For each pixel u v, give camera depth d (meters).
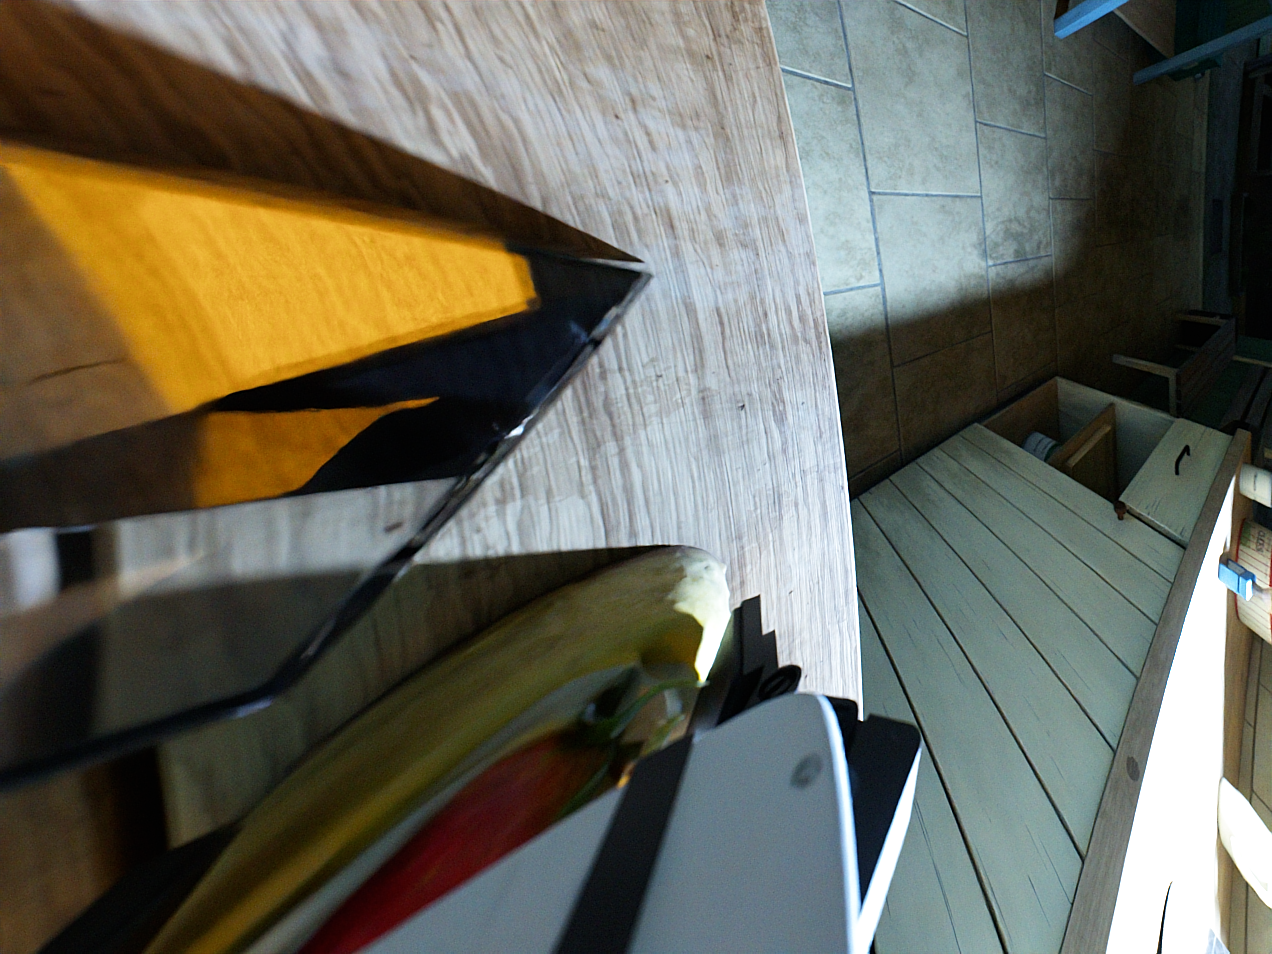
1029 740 0.529
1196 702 0.665
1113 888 0.433
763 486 0.179
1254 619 0.907
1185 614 0.637
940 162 1.197
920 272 1.162
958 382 1.309
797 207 0.181
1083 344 1.978
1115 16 2.029
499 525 0.133
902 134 1.090
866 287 1.033
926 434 1.216
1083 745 0.523
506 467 0.132
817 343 0.191
